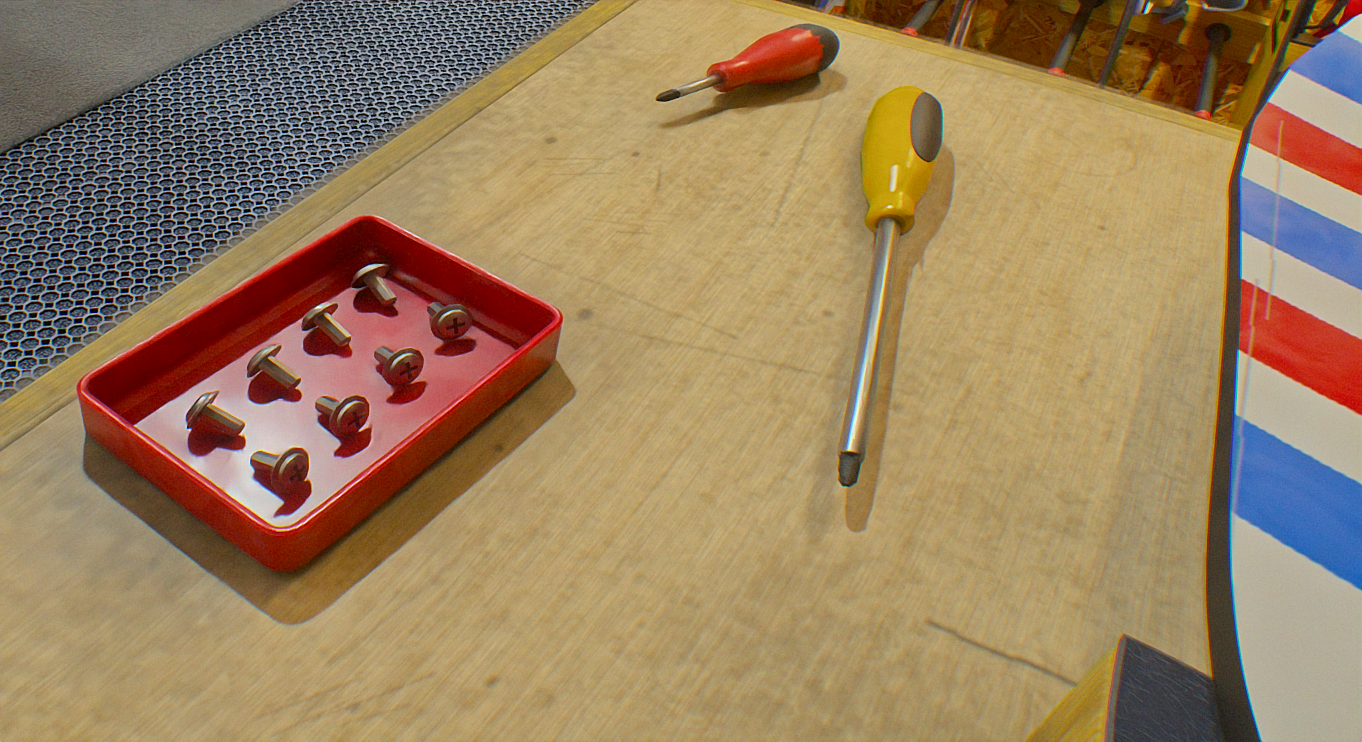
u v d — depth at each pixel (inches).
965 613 12.21
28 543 12.72
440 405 14.80
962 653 11.73
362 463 13.91
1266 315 12.80
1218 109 77.66
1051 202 19.60
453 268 16.30
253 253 17.52
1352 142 16.41
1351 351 12.25
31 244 66.64
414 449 13.35
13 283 63.56
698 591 12.55
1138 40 78.79
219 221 69.59
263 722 10.89
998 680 11.42
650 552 13.02
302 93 83.42
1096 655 11.69
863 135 21.32
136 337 15.84
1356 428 11.19
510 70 22.99
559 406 15.02
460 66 88.00
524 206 18.89
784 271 17.69
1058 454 14.41
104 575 12.41
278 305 16.26
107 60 85.63
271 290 16.02
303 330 15.70
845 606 12.35
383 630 11.98
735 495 13.81
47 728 10.63
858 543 13.16
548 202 19.02
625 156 20.35
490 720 11.03
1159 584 12.51
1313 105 17.15
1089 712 9.20
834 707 11.17
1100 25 79.83
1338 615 9.31
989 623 12.08
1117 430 14.78
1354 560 9.79
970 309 17.03
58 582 12.27
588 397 15.18
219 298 15.27
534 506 13.57
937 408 15.18
